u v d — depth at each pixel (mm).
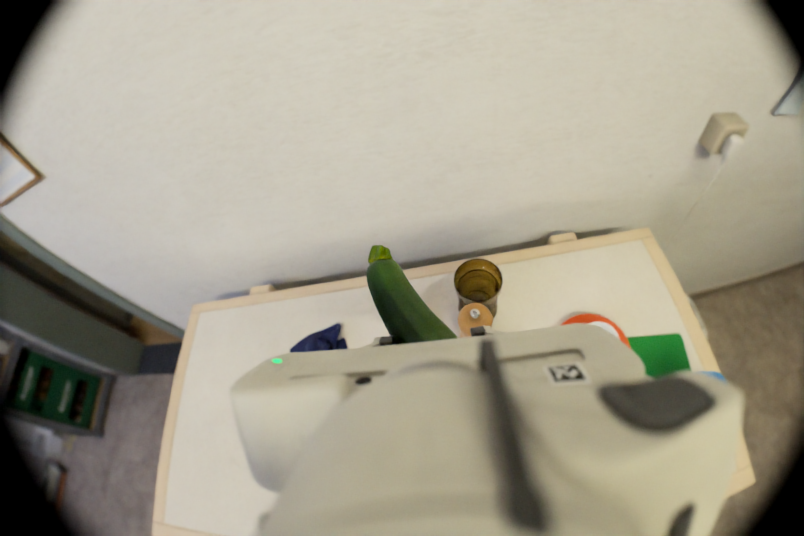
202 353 640
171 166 471
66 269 650
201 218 584
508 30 354
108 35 282
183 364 632
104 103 354
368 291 653
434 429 54
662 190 627
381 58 376
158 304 869
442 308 602
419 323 226
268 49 348
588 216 690
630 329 508
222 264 723
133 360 1606
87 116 361
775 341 1055
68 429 1197
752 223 776
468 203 624
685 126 479
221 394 580
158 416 1434
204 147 452
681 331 483
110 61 309
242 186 530
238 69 362
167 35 305
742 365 1057
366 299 643
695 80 400
